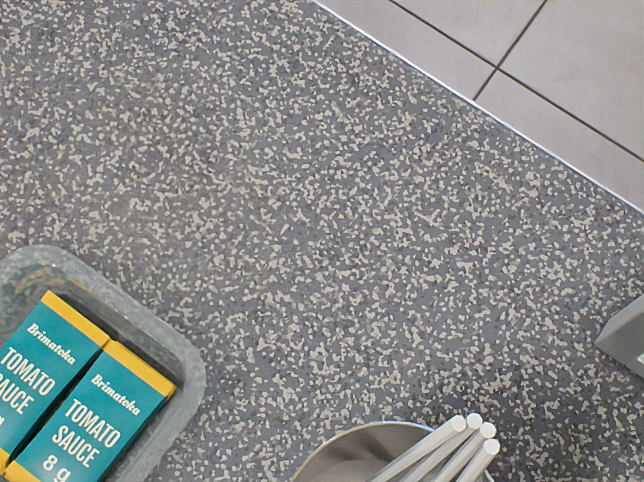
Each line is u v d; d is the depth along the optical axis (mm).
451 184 645
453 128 655
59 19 668
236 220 635
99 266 625
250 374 611
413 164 648
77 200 636
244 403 606
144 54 663
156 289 622
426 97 661
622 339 581
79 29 666
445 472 463
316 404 607
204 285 624
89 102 653
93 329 599
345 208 639
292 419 604
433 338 619
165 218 634
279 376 611
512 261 633
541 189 646
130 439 586
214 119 652
